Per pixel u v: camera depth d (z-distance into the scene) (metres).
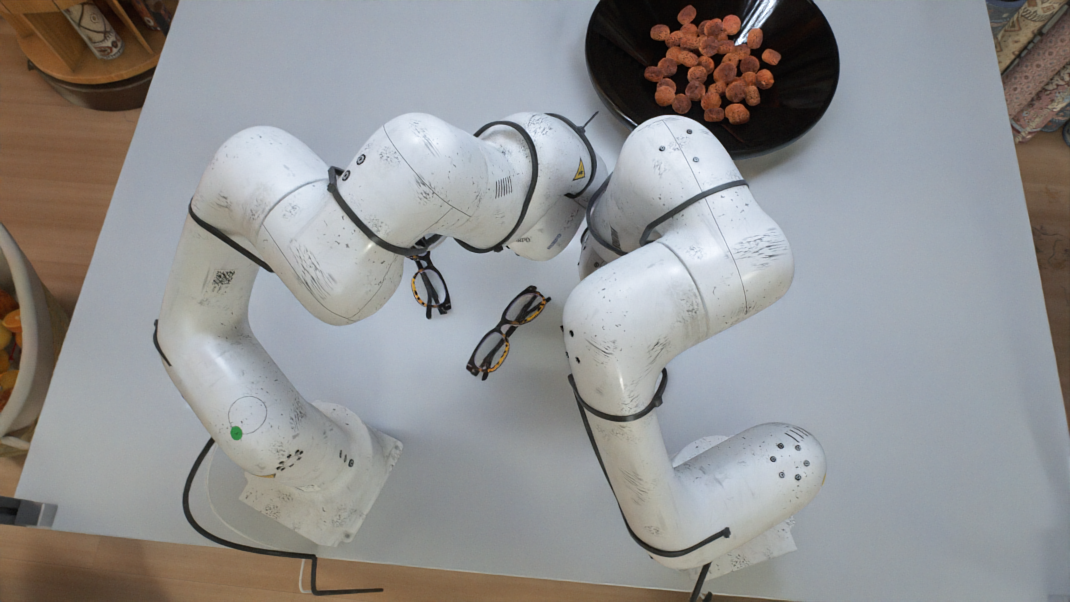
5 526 1.592
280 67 1.066
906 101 1.036
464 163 0.475
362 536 0.823
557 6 1.104
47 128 1.981
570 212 0.665
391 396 0.882
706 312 0.480
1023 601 0.790
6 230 1.515
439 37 1.084
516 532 0.823
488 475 0.847
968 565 0.805
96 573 1.555
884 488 0.837
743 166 0.998
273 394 0.603
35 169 1.932
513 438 0.862
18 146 1.960
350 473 0.772
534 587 1.539
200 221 0.535
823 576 0.803
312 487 0.730
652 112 0.984
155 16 1.786
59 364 0.900
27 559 1.566
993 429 0.861
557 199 0.595
